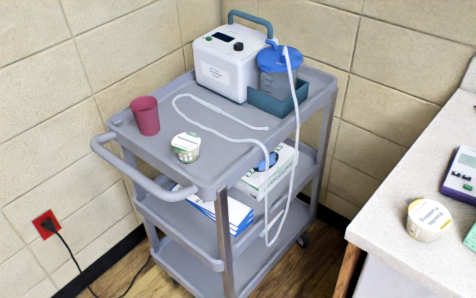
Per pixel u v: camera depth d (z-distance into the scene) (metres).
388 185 0.875
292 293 1.667
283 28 1.442
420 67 1.187
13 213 1.280
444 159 0.927
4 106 1.105
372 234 0.785
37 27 1.079
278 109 1.147
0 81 1.068
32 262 1.432
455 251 0.753
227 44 1.182
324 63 1.408
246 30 1.243
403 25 1.151
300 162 1.516
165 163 1.002
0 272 1.345
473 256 0.745
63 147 1.312
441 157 0.932
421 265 0.734
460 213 0.816
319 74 1.286
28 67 1.108
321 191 1.821
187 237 1.286
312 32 1.368
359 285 0.969
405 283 0.848
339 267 1.747
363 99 1.384
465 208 0.824
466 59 1.090
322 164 1.466
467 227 0.791
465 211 0.819
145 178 0.949
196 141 1.029
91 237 1.609
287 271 1.740
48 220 1.377
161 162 1.014
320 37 1.358
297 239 1.793
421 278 0.735
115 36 1.276
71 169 1.378
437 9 1.068
